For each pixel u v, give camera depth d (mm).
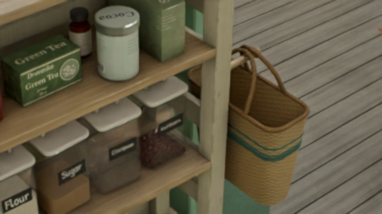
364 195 3760
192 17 2040
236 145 1997
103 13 1655
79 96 1648
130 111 1808
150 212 2295
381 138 4096
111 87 1675
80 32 1716
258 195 2031
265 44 4769
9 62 1598
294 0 5195
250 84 2051
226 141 2024
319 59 4656
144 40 1765
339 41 4814
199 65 2055
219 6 1739
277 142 1890
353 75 4536
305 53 4702
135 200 1860
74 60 1651
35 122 1579
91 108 1637
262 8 5100
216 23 1763
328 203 3716
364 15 5063
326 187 3801
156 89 1875
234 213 2946
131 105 1825
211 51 1791
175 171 1942
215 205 2068
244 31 4878
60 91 1661
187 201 2381
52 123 1587
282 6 5125
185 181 2147
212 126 1916
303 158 3965
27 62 1599
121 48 1644
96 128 1764
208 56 1792
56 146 1708
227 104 1911
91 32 1841
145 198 1877
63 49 1637
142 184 1904
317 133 4120
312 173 3878
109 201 1856
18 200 1693
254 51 1900
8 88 1632
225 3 1747
